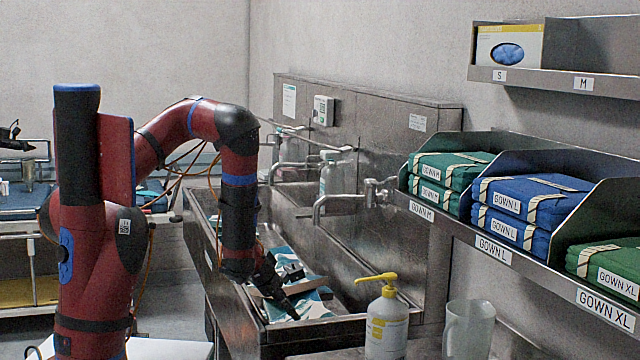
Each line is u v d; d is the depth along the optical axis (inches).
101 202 44.82
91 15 145.73
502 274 59.06
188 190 121.53
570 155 48.96
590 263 35.08
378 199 75.71
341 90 89.21
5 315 126.85
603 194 38.03
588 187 42.68
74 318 44.47
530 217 39.69
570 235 37.84
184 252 165.33
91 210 44.08
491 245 42.84
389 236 75.64
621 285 32.68
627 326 31.42
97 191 44.29
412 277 70.19
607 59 44.85
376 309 54.07
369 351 54.89
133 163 42.23
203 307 152.02
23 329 136.36
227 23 156.45
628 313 31.34
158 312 148.19
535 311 54.51
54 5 142.65
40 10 141.90
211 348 55.84
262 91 147.59
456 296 67.24
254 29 153.17
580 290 34.65
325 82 95.20
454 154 54.22
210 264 91.85
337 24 98.49
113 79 150.39
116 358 46.51
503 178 44.81
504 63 52.35
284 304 70.73
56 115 42.71
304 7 114.34
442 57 68.14
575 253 36.24
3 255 150.47
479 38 55.53
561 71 44.84
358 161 84.16
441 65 68.42
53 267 155.01
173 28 152.46
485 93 60.63
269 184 93.93
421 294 68.27
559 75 45.06
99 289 44.61
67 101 42.02
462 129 64.87
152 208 131.68
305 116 105.44
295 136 80.94
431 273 67.17
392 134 73.76
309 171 104.94
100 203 44.69
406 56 76.32
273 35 136.10
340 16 97.10
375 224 79.53
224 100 160.32
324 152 83.83
